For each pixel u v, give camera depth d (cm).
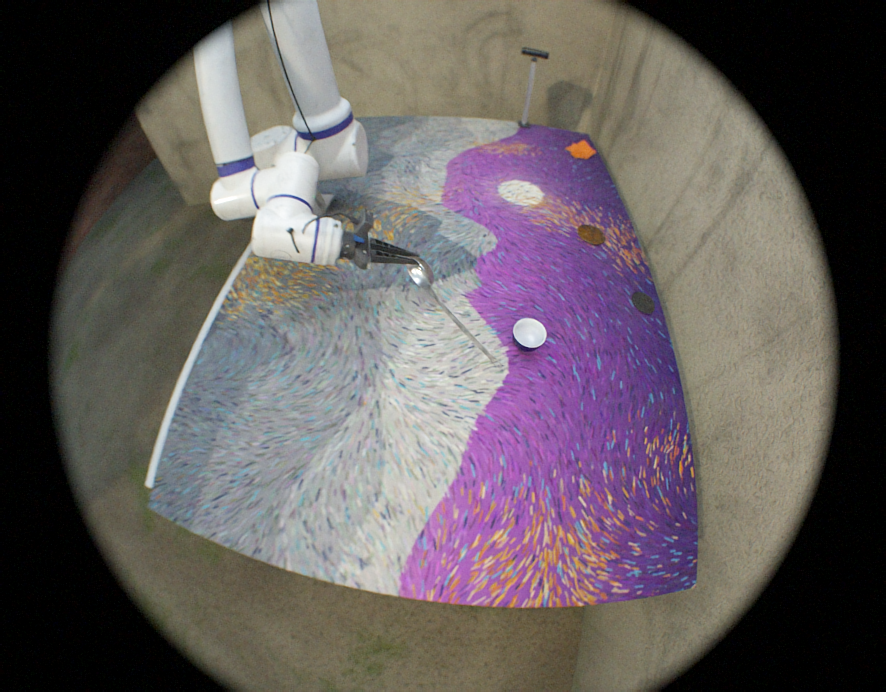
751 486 41.8
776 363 40.4
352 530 51.1
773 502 34.6
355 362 67.3
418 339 70.0
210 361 67.5
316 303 75.2
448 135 119.5
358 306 74.5
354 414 61.7
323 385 64.7
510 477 55.8
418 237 86.1
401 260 65.3
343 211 93.1
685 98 59.4
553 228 88.7
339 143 65.1
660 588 43.5
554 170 106.1
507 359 67.5
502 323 72.0
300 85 48.6
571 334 70.6
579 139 122.9
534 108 147.2
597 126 133.3
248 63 121.1
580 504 52.9
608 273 80.2
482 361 67.3
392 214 91.5
